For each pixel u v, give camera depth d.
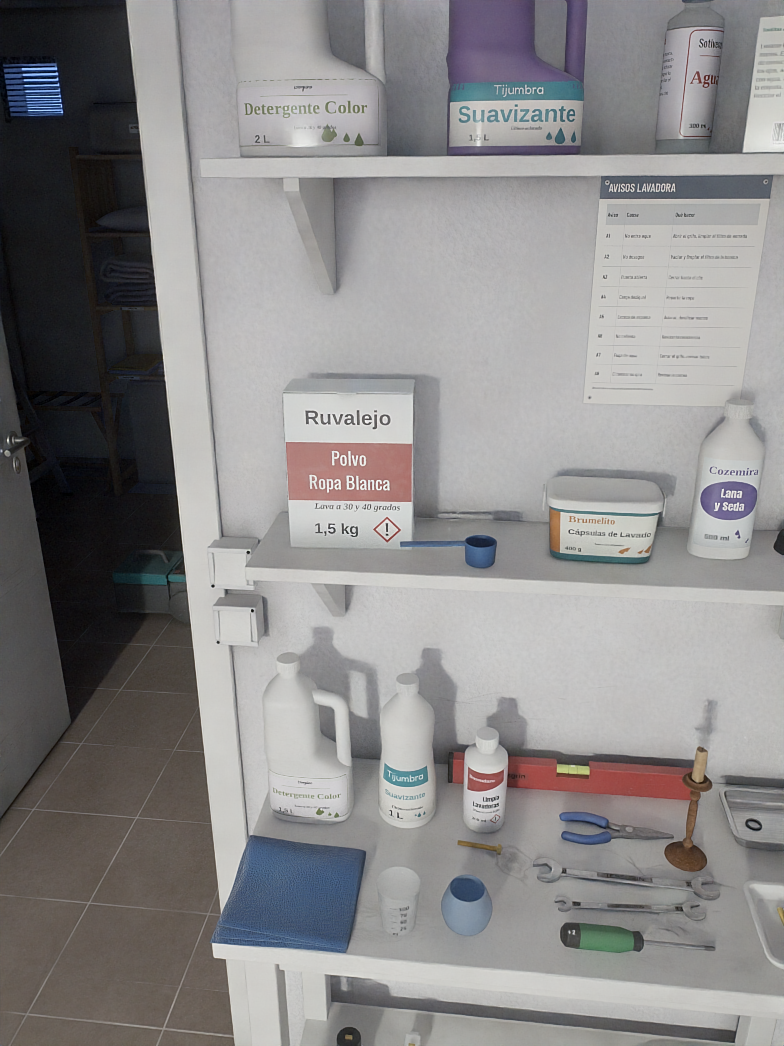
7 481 2.535
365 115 0.950
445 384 1.223
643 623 1.325
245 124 0.969
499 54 0.905
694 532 1.153
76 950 2.132
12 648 2.593
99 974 2.068
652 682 1.361
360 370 1.230
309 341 1.223
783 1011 1.057
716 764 1.403
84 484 5.291
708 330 1.153
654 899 1.191
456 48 0.914
